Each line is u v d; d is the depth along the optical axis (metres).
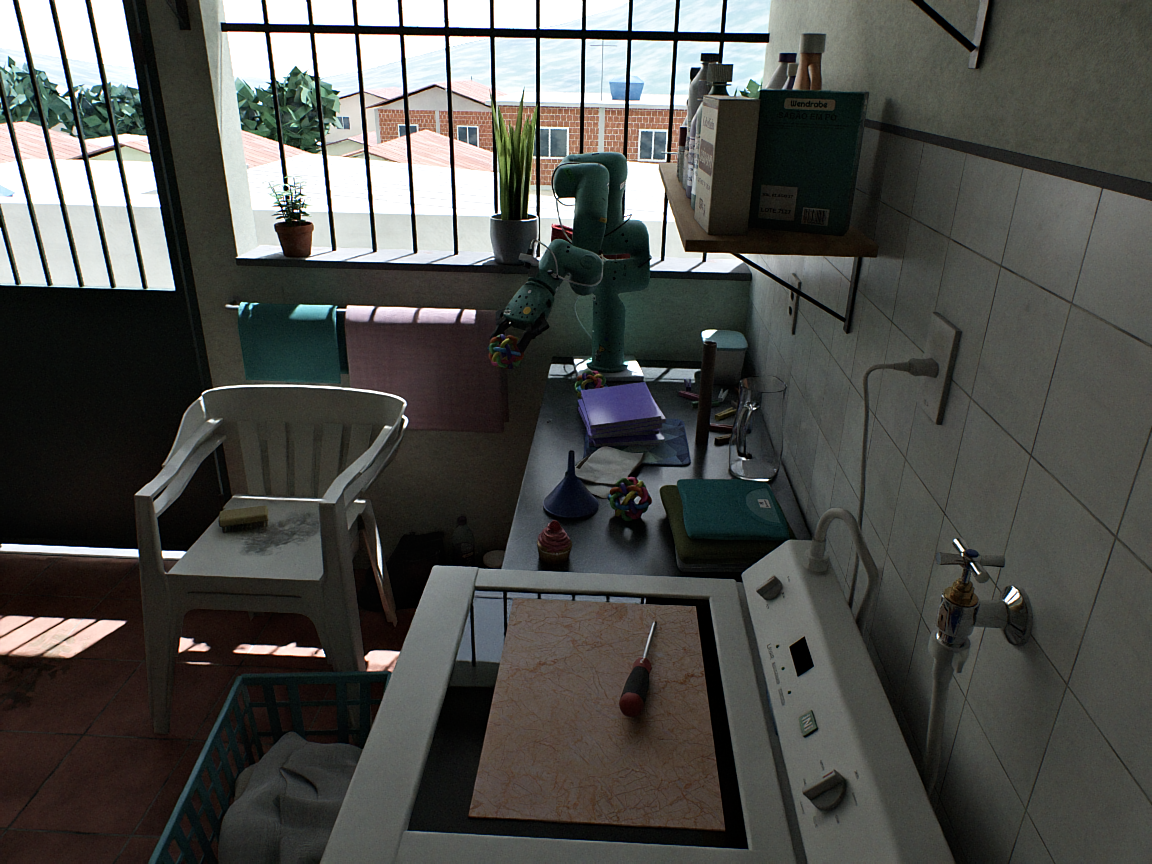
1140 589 0.623
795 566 1.226
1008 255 0.852
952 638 0.807
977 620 0.796
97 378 2.731
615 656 1.130
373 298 2.561
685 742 0.989
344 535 2.063
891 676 1.150
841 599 1.147
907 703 1.086
